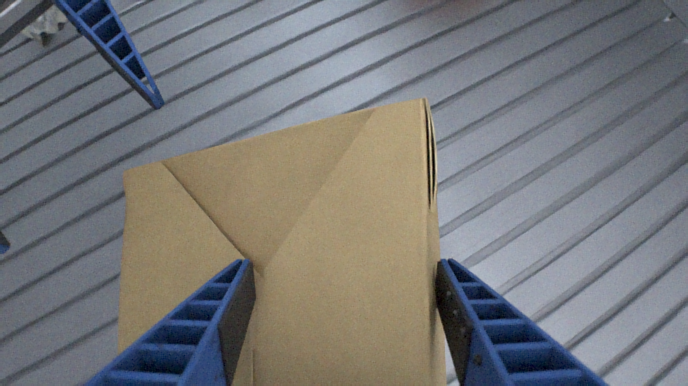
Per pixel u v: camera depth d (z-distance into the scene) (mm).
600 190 484
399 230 128
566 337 430
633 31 564
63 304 443
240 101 522
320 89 529
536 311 439
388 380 121
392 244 128
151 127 511
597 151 501
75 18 171
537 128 524
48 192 483
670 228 468
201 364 91
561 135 508
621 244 463
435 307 140
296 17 565
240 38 568
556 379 83
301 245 142
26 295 443
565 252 461
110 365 85
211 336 99
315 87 528
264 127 510
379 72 536
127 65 176
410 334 121
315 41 552
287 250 144
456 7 572
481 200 480
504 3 580
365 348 126
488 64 541
